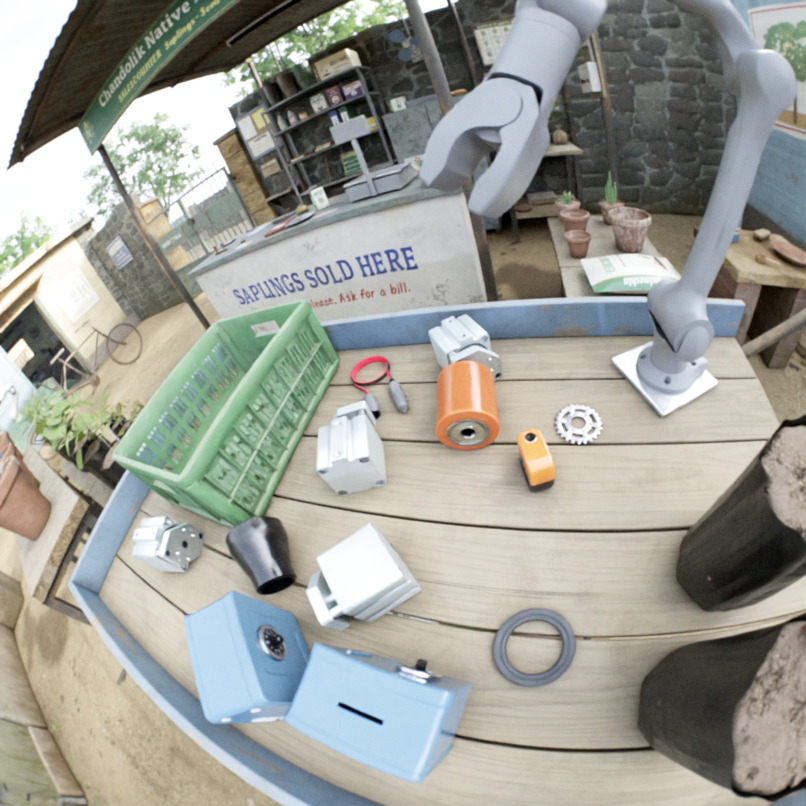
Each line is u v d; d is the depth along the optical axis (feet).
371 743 0.536
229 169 10.125
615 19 3.973
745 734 0.178
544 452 1.244
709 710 0.289
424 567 1.245
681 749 0.305
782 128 2.874
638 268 3.150
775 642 0.262
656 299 1.271
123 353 15.589
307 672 0.703
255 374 1.594
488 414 1.377
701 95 4.553
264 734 0.841
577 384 1.628
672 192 7.273
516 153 0.710
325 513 1.555
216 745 0.650
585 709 0.695
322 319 6.770
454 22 5.251
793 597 0.562
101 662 3.241
